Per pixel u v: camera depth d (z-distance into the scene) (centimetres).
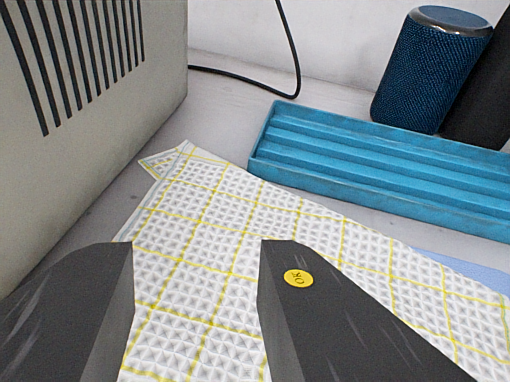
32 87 19.8
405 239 32.5
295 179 34.6
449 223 33.8
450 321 25.6
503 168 42.8
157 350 21.4
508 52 37.9
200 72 51.0
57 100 21.9
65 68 21.9
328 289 9.3
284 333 8.3
